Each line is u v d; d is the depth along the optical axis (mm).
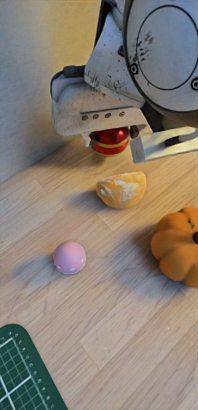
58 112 288
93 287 333
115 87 215
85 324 311
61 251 296
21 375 282
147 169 433
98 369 287
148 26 112
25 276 341
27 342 299
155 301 324
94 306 321
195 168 434
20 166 429
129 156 448
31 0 264
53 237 370
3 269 346
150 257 354
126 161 442
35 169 434
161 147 233
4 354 293
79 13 310
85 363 290
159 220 347
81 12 311
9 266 348
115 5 210
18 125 365
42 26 290
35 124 386
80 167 436
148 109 257
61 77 260
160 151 233
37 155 439
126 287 333
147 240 367
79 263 305
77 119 303
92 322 312
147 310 319
